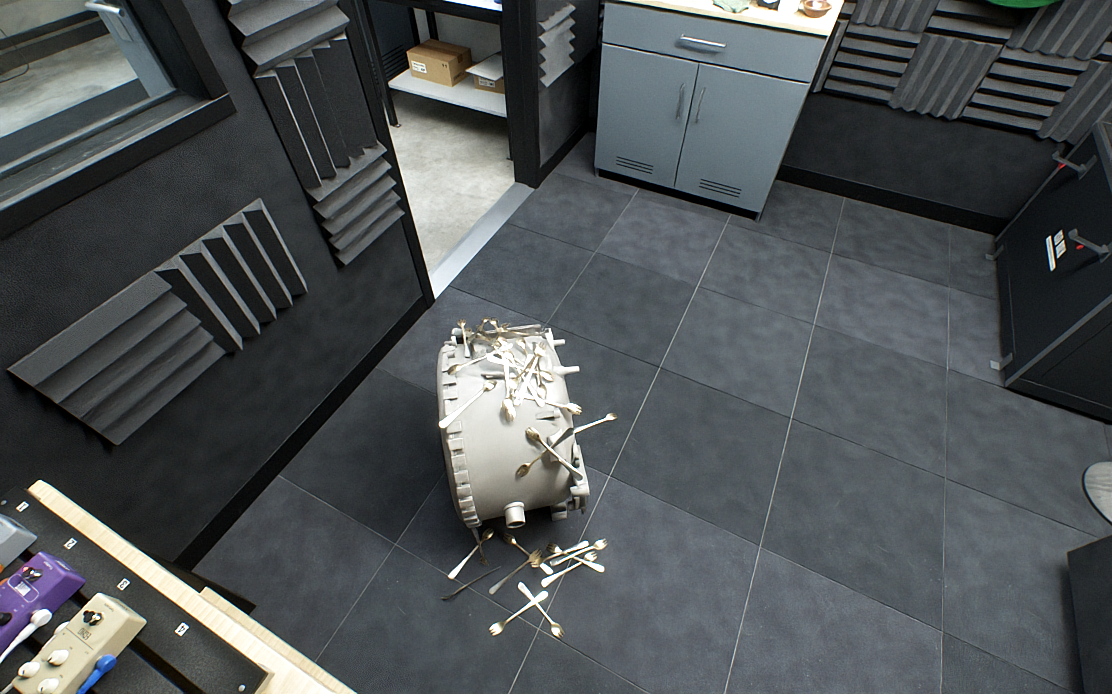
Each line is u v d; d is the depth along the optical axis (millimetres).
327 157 1378
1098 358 1659
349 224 1575
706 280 2281
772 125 2163
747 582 1483
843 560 1521
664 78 2234
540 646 1382
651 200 2663
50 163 956
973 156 2291
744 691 1317
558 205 2637
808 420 1824
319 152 1363
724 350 2028
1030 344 1835
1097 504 1614
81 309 1016
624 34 2182
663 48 2149
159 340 1154
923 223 2535
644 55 2205
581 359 2001
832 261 2360
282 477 1696
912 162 2420
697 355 2013
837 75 2279
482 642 1388
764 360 1996
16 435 992
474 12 2347
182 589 764
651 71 2238
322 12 1247
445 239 2472
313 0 1190
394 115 3120
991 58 2014
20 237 893
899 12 2058
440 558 1527
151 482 1290
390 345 2019
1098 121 1960
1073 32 1867
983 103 2111
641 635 1397
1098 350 1642
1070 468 1705
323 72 1301
